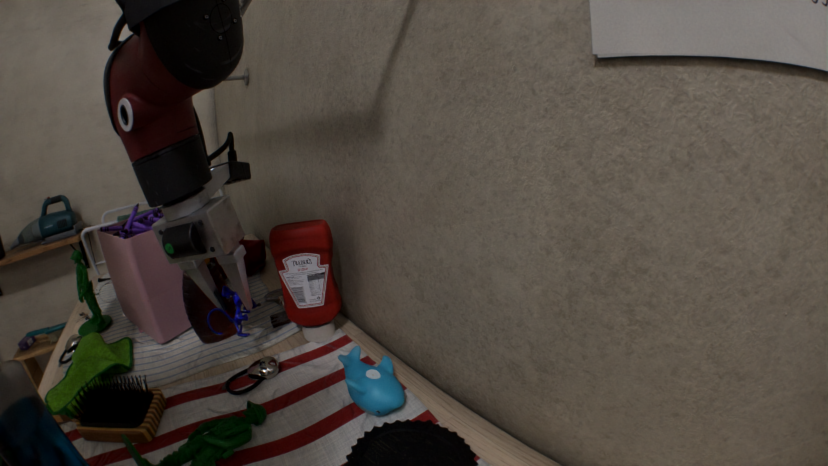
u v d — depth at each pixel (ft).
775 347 0.352
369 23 0.995
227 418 0.849
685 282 0.487
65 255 2.975
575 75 0.563
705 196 0.435
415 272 1.110
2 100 1.718
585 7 0.501
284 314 1.619
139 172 0.802
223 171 1.188
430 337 1.135
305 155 1.632
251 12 2.098
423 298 1.110
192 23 0.518
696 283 0.470
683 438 0.502
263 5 1.838
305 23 1.365
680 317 0.501
